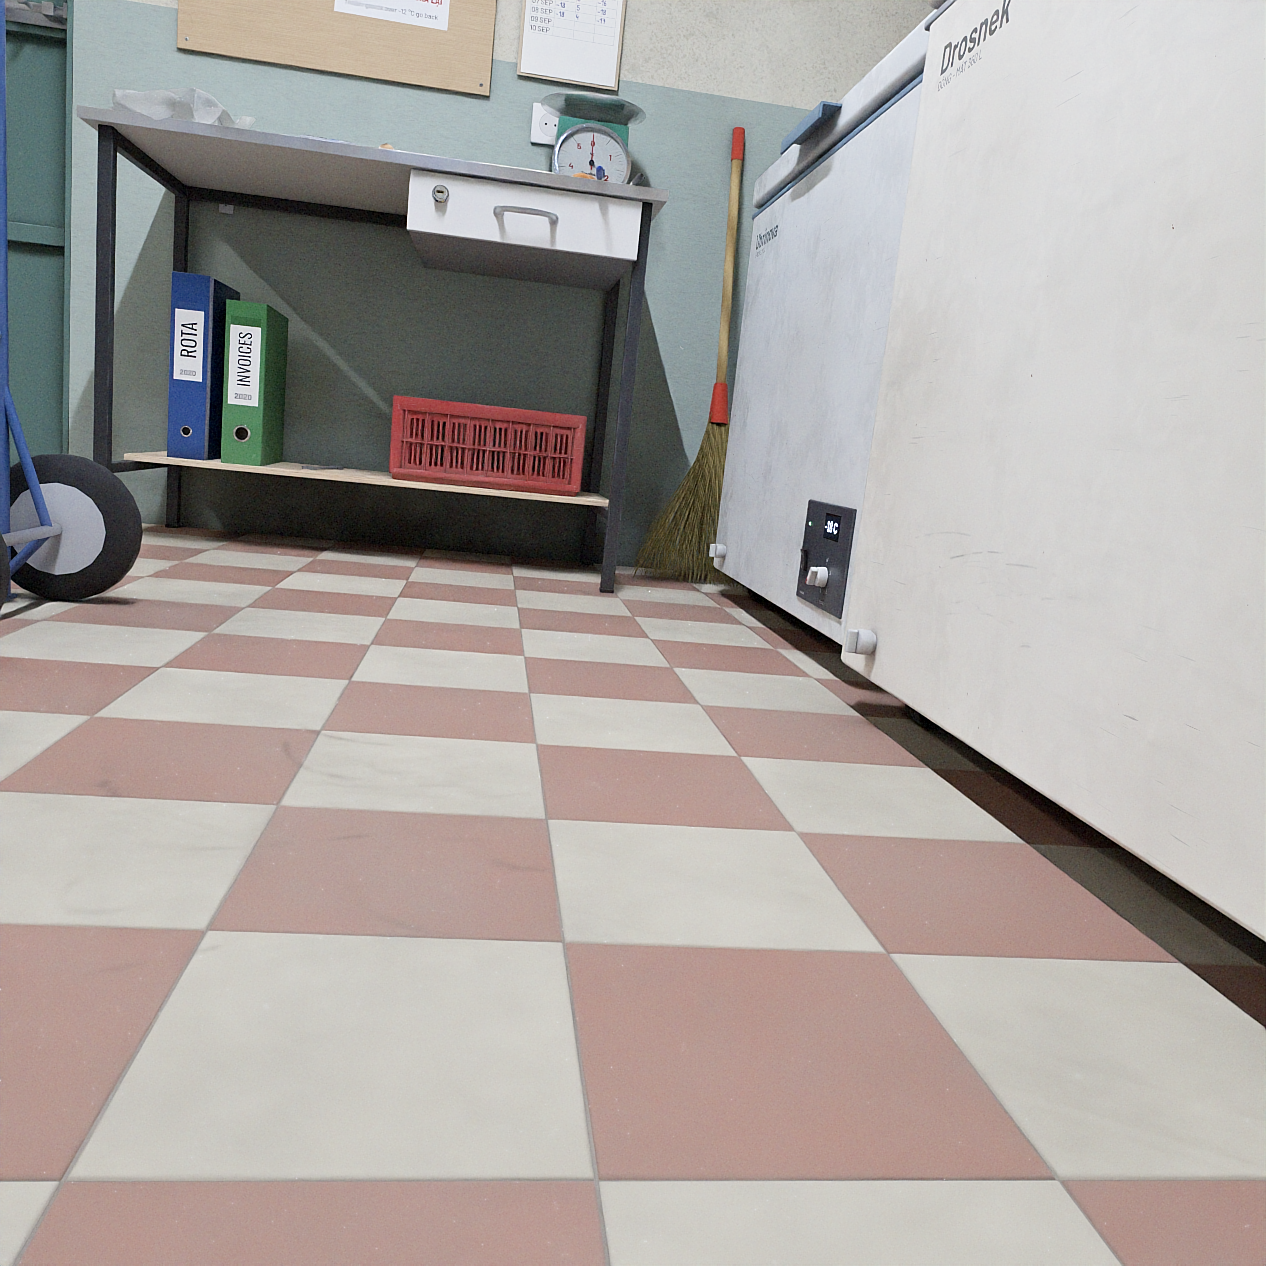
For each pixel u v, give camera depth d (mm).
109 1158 406
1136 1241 420
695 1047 524
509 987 562
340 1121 441
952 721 983
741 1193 423
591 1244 388
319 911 624
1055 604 823
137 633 1297
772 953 632
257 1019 507
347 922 614
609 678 1326
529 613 1747
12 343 2429
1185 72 714
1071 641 797
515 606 1802
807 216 1738
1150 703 698
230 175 2107
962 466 1004
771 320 1917
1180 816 660
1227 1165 475
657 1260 384
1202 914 765
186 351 2074
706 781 951
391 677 1212
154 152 1978
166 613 1434
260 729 963
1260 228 631
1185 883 651
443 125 2335
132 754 860
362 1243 377
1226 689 629
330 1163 416
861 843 835
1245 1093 535
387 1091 464
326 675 1189
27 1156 402
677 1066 506
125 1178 397
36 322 2428
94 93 2231
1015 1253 406
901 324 1186
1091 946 690
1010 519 904
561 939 621
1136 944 701
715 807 884
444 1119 450
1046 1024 583
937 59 1143
